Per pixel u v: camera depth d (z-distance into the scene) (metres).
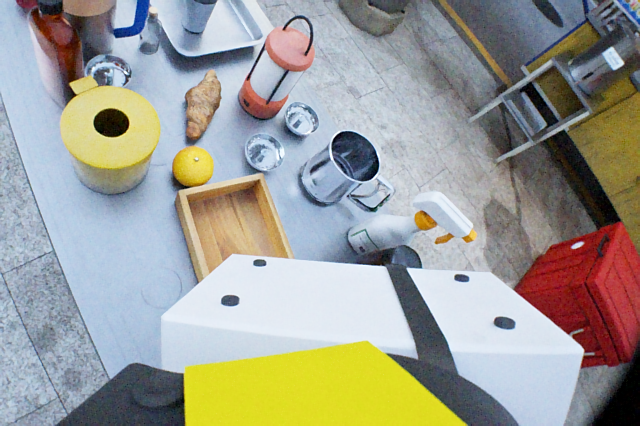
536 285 1.660
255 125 0.724
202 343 0.101
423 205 0.529
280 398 0.053
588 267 1.464
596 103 1.952
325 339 0.094
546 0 4.358
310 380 0.058
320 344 0.094
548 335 0.090
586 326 1.399
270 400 0.053
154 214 0.575
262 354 0.098
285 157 0.718
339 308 0.112
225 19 0.820
